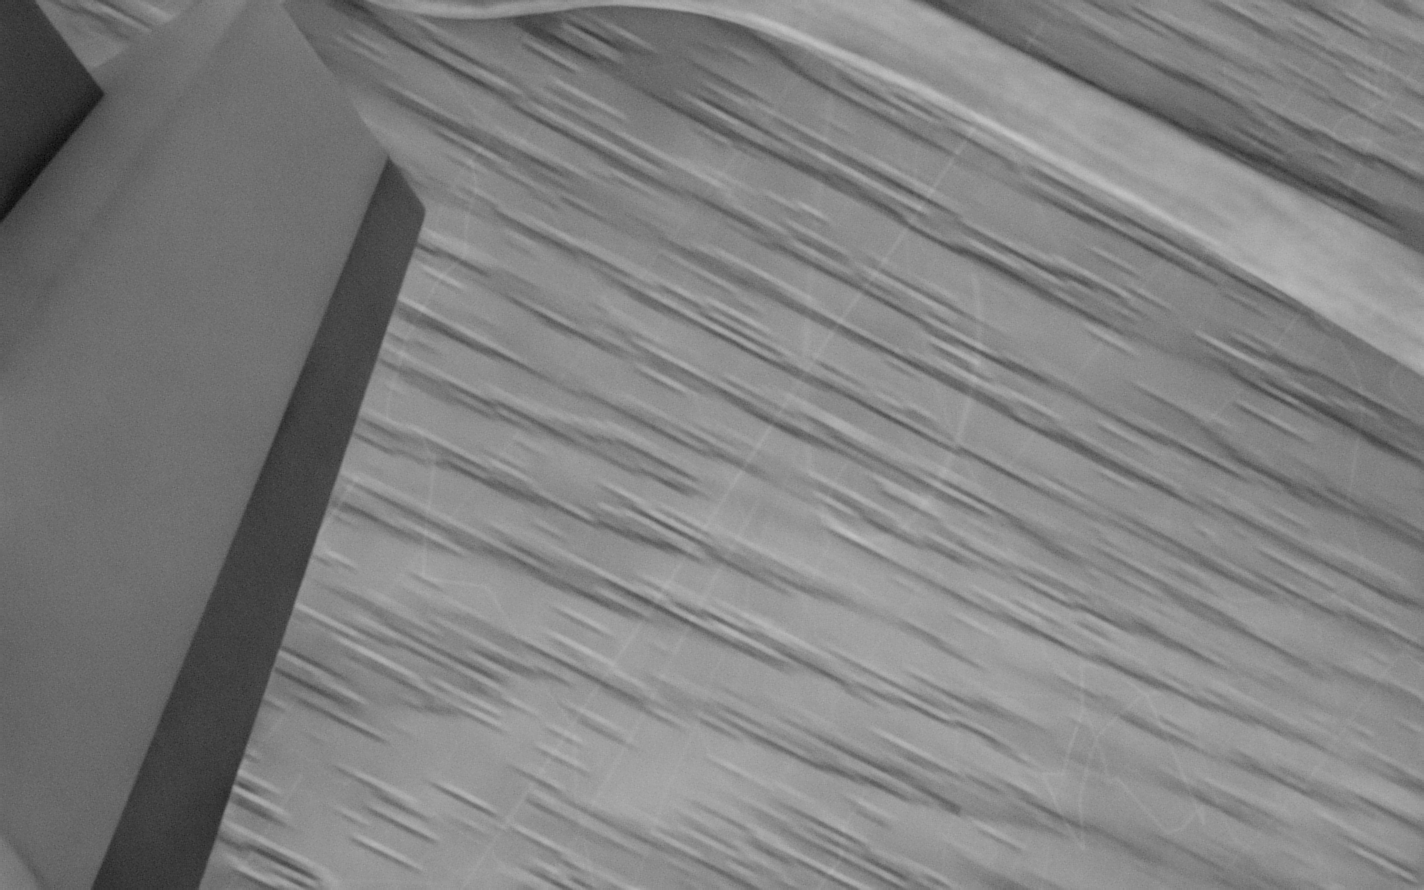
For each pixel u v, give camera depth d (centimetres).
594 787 23.9
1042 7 25.0
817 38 23.1
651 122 24.3
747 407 24.3
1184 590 24.8
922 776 24.4
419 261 24.0
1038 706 24.6
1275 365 25.1
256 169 5.4
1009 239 24.8
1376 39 25.4
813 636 24.3
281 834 23.5
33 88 5.7
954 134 24.8
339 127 6.1
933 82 23.0
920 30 23.1
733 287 24.4
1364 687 25.0
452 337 24.0
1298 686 24.9
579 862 23.9
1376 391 25.2
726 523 24.2
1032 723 24.5
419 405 23.9
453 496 23.9
